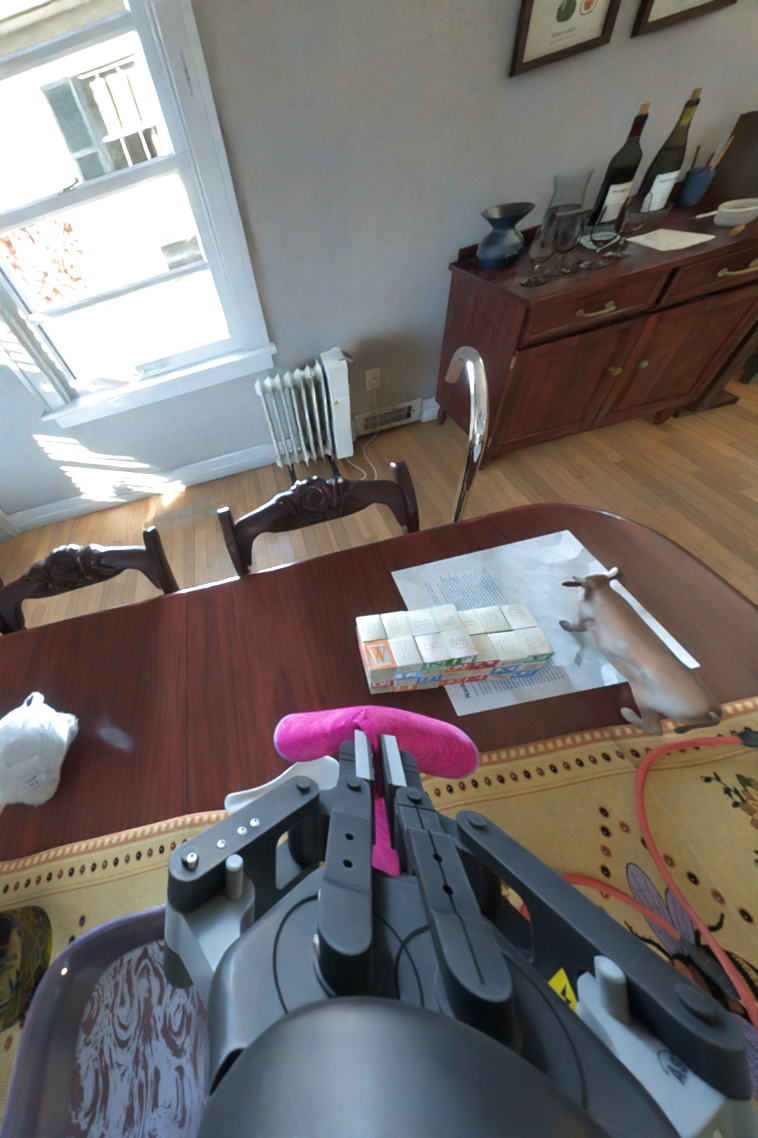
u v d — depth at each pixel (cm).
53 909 42.3
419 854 10.0
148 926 37.6
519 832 37.8
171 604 67.1
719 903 32.2
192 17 89.1
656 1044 7.2
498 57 102.6
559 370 123.2
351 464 181.0
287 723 22.5
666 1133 5.8
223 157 107.8
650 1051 7.1
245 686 54.2
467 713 45.7
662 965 7.9
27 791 43.7
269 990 7.4
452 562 59.7
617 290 106.4
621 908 33.2
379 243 131.7
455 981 7.1
